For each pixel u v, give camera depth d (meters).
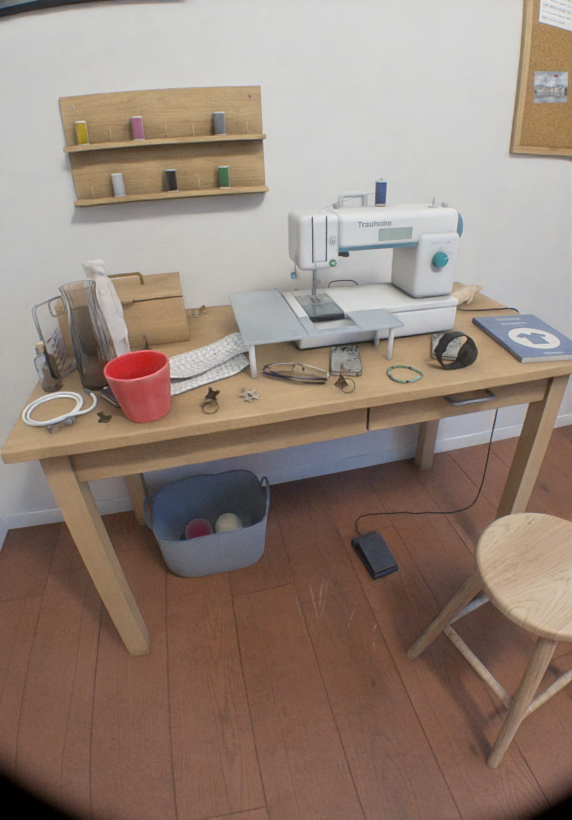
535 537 0.849
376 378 0.850
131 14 0.874
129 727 0.913
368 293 1.048
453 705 0.949
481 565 0.797
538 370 0.869
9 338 1.153
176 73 0.959
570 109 1.213
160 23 0.898
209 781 0.818
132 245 1.125
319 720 0.935
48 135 0.952
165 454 0.801
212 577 1.291
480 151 1.229
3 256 1.052
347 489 1.612
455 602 0.900
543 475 1.642
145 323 0.984
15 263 1.068
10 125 0.918
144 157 1.020
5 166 0.957
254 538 1.243
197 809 0.765
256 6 0.927
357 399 0.788
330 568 1.313
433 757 0.850
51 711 0.929
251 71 0.996
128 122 0.974
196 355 0.923
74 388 0.841
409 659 1.057
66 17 0.840
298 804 0.779
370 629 1.136
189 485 1.394
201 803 0.777
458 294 1.178
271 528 1.457
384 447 1.706
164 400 0.730
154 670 1.039
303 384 0.835
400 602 1.204
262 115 1.052
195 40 0.934
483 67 1.112
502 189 1.304
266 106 1.044
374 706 0.959
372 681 1.012
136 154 1.012
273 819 0.752
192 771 0.835
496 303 1.218
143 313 0.972
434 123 1.160
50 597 1.216
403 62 1.063
